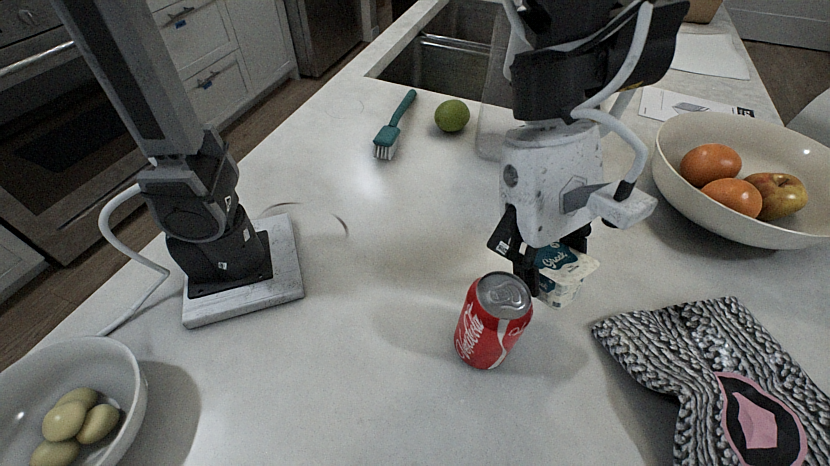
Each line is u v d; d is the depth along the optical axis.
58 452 0.313
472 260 0.486
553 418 0.361
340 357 0.398
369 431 0.351
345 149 0.639
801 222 0.509
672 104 0.751
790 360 0.392
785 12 2.981
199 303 0.419
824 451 0.337
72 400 0.337
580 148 0.310
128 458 0.334
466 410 0.365
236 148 2.089
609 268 0.481
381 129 0.616
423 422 0.357
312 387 0.377
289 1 2.225
